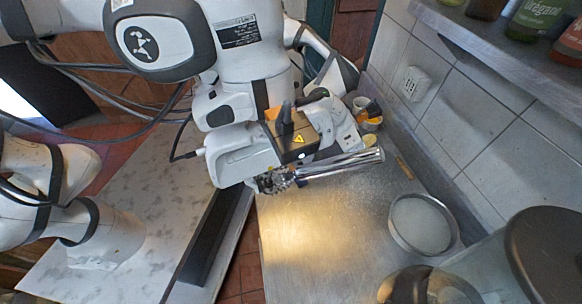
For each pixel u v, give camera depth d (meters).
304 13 1.808
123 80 1.769
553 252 0.216
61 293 0.652
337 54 0.632
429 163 0.697
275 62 0.240
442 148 0.676
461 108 0.592
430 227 0.582
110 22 0.199
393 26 0.799
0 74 1.625
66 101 1.984
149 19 0.193
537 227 0.233
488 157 0.543
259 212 0.672
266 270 0.571
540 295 0.194
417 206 0.618
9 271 1.053
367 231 0.641
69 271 0.689
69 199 0.516
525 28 0.358
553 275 0.203
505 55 0.352
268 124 0.217
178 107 1.198
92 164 0.542
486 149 0.544
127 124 2.132
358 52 2.050
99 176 1.754
